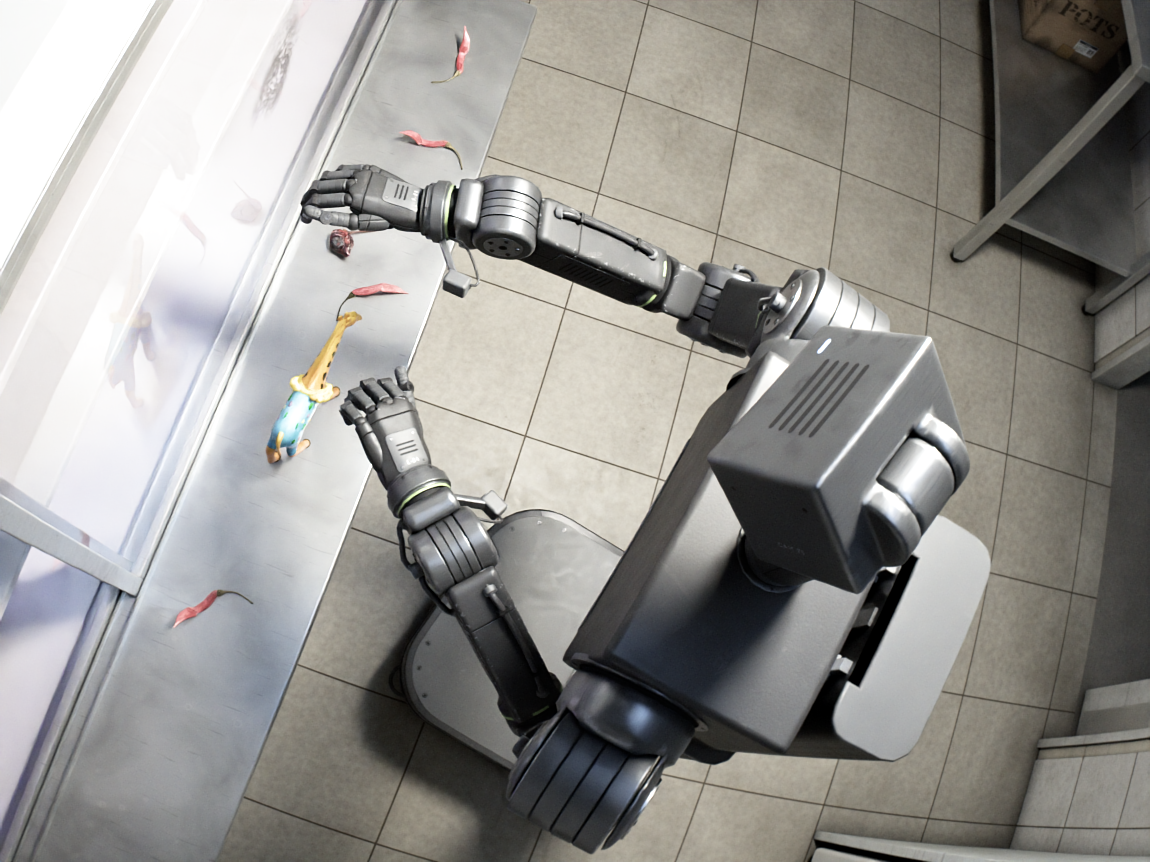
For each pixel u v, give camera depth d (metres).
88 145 0.671
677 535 0.652
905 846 1.285
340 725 1.747
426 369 2.088
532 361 2.099
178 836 1.029
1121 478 1.936
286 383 1.309
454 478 1.982
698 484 0.676
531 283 2.180
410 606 1.861
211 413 1.261
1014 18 2.286
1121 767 1.296
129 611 1.156
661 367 2.094
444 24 1.579
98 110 0.657
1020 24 2.274
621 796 0.582
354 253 1.396
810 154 2.348
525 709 0.886
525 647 0.883
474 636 0.885
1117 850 1.154
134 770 1.068
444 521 0.914
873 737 0.590
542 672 0.883
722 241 2.234
